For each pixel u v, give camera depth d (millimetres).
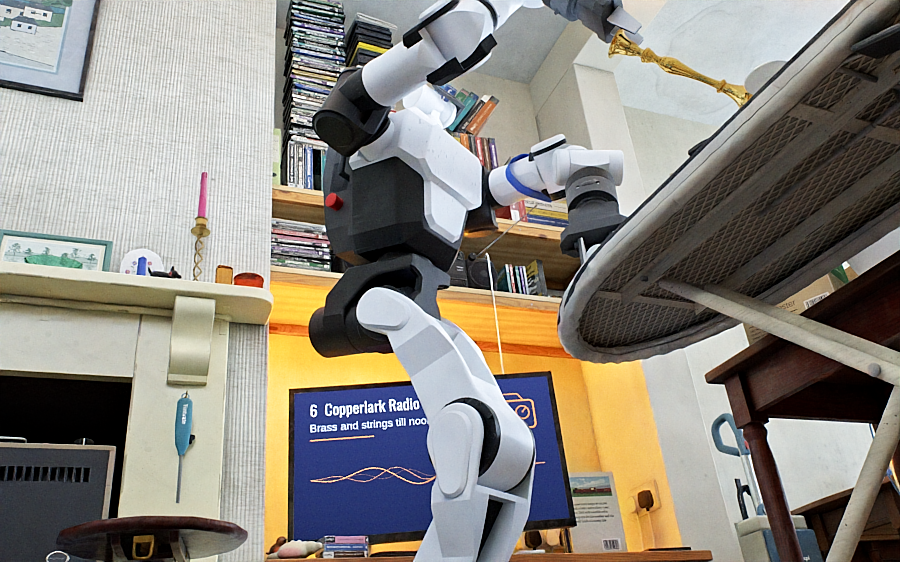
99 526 1320
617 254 1141
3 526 1551
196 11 2462
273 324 2536
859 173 1073
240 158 2253
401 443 2100
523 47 3428
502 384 2197
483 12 1398
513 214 2759
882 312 1223
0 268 1706
